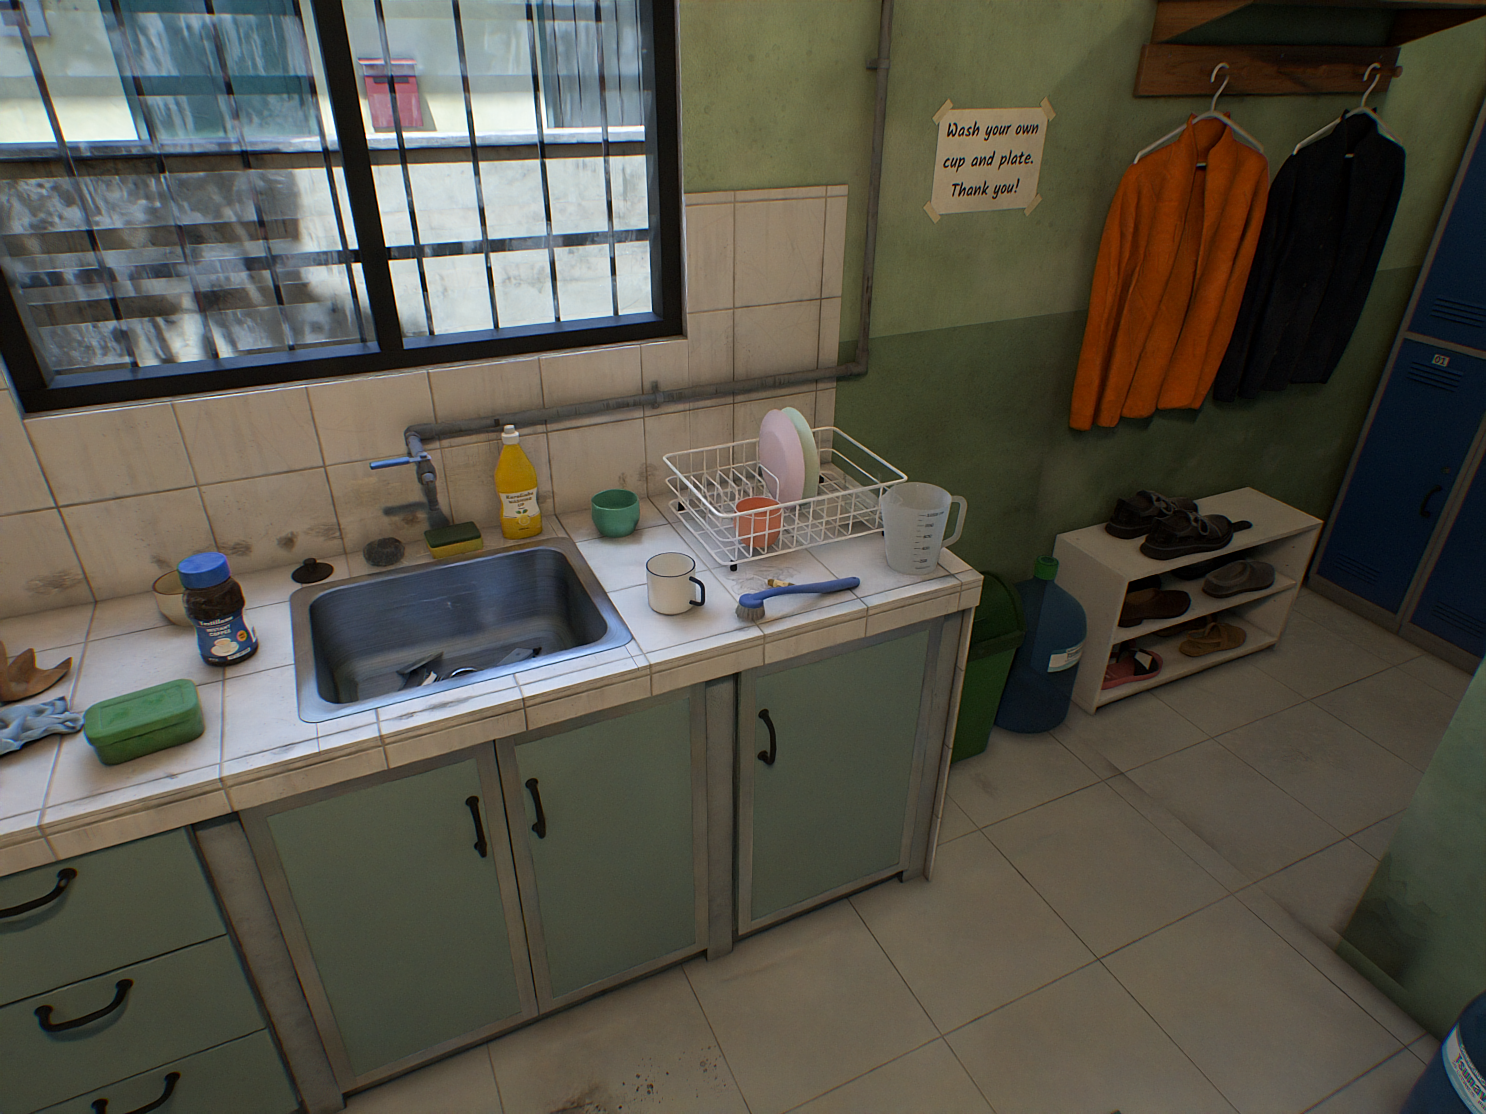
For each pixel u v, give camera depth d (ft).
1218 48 6.704
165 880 4.113
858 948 6.365
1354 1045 5.799
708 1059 5.663
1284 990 6.129
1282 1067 5.669
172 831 4.018
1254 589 8.953
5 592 4.923
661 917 5.730
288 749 4.112
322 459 5.321
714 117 5.423
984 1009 5.979
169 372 4.909
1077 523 8.578
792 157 5.744
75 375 4.847
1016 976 6.192
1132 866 7.029
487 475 5.804
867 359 6.529
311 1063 5.089
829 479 6.682
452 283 10.177
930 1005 5.999
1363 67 7.304
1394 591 9.701
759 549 5.608
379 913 4.734
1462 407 8.759
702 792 5.361
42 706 4.258
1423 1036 5.858
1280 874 6.981
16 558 4.871
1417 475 9.253
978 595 5.574
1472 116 8.364
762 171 5.701
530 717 4.530
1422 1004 5.880
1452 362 8.757
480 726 4.424
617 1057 5.666
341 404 5.227
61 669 4.491
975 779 7.828
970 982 6.148
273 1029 4.864
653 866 5.481
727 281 5.908
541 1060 5.643
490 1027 5.498
